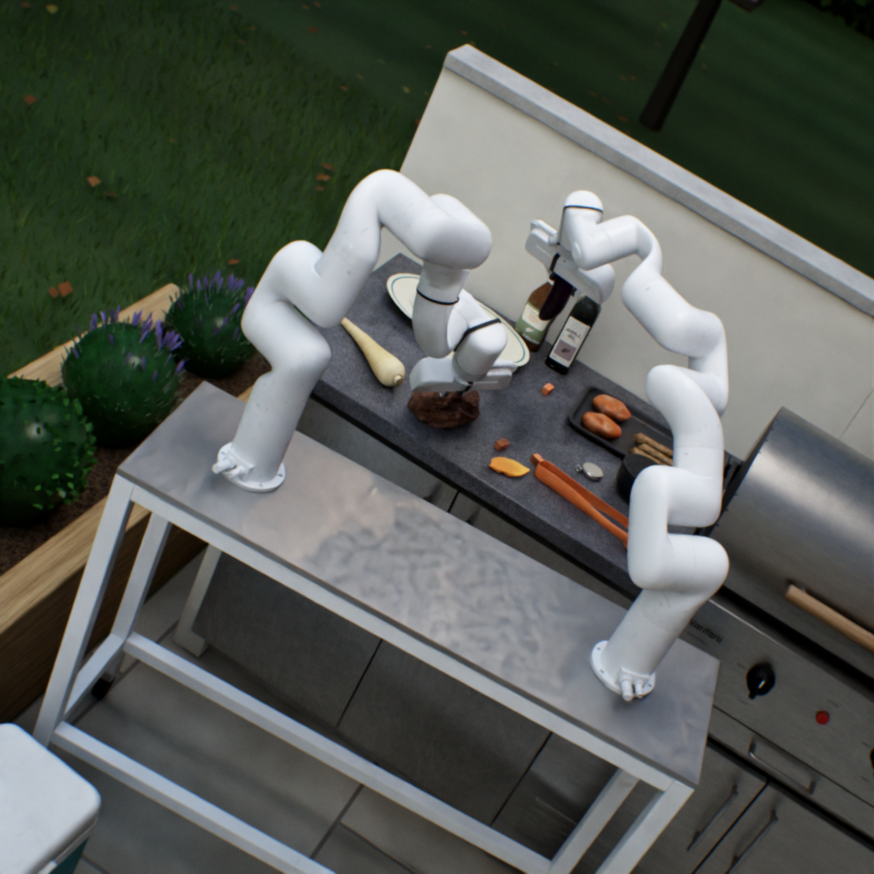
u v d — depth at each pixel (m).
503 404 2.867
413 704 2.953
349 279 2.138
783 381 2.986
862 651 2.521
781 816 2.692
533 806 2.934
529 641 2.316
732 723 2.648
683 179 2.927
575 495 2.657
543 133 2.968
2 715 2.761
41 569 2.659
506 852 2.835
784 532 2.531
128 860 2.689
